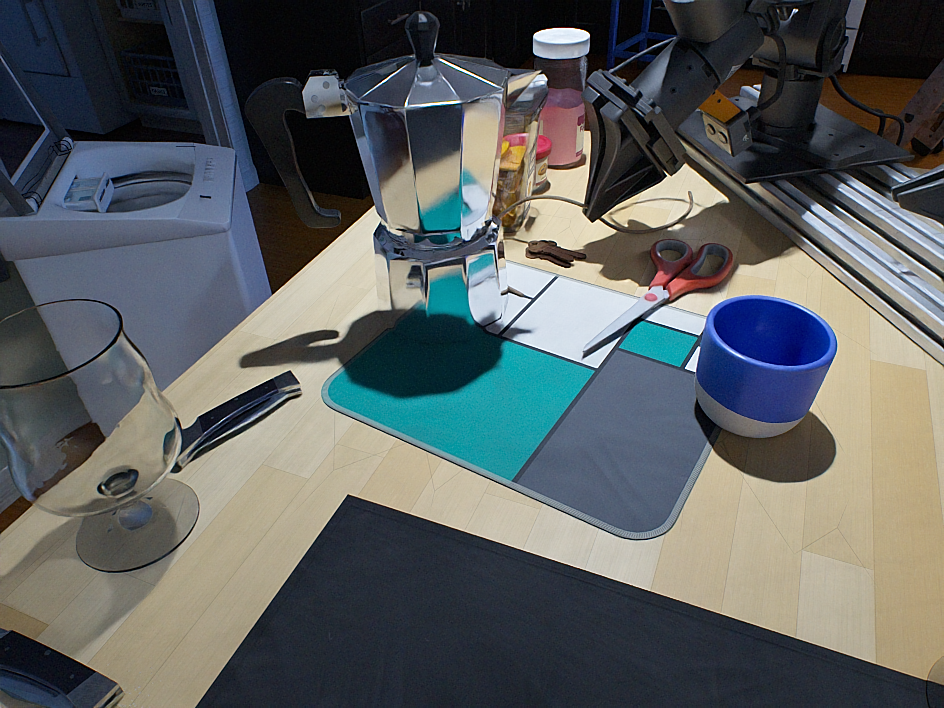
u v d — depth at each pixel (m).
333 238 2.647
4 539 0.444
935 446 0.477
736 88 3.784
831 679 0.355
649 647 0.371
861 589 0.395
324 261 0.699
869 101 3.556
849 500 0.444
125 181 1.605
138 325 1.446
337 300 0.644
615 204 0.678
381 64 0.509
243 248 1.509
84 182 1.488
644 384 0.535
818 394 0.522
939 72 2.501
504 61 3.731
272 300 0.647
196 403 0.539
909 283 0.582
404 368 0.561
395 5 2.627
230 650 0.380
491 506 0.450
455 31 3.132
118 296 1.398
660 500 0.448
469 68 0.492
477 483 0.466
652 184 0.660
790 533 0.426
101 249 1.334
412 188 0.502
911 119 2.670
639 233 0.715
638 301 0.610
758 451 0.479
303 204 0.543
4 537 0.446
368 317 0.621
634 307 0.603
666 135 0.608
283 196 2.946
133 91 3.494
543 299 0.630
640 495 0.452
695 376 0.500
